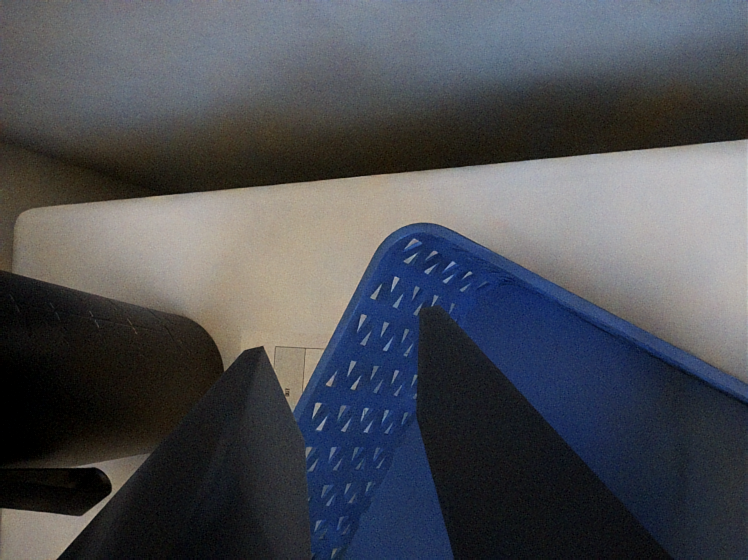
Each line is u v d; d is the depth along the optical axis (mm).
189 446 67
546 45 530
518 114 655
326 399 402
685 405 439
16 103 629
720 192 450
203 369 516
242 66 561
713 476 431
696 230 452
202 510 60
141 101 625
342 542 483
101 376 434
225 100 623
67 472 423
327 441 420
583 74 576
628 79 585
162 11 483
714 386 408
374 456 498
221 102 627
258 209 539
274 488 73
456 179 500
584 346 458
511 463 55
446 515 52
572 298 353
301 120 667
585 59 551
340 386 406
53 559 565
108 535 60
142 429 475
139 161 778
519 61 554
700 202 452
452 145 732
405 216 506
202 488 61
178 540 57
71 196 783
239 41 523
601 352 455
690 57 548
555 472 53
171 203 563
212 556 61
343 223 519
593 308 350
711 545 429
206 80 585
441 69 567
